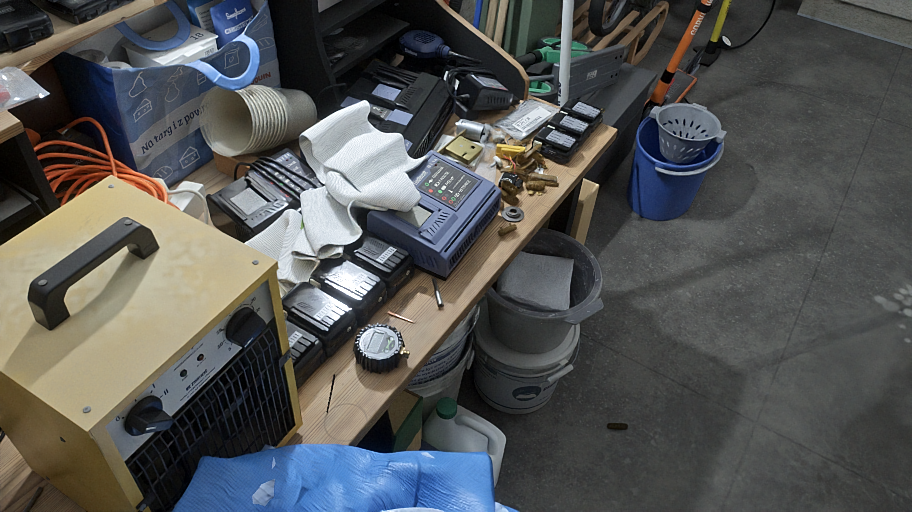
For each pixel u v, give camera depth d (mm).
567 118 1561
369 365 1096
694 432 1934
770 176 2747
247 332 784
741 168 2773
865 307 2290
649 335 2163
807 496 1819
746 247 2459
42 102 1266
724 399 2014
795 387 2056
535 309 1674
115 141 1282
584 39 2981
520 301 1665
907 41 3525
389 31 1691
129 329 716
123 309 733
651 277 2335
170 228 820
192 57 1342
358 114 1353
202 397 1051
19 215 1047
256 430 1018
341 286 1157
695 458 1879
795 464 1881
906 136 2987
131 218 828
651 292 2288
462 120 1540
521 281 1701
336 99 1510
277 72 1517
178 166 1392
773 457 1892
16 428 831
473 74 1583
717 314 2237
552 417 1944
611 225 2503
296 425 1014
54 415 677
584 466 1846
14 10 1071
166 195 1219
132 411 692
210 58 1301
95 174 1245
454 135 1565
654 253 2415
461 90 1578
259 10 1443
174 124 1361
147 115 1290
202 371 775
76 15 1100
